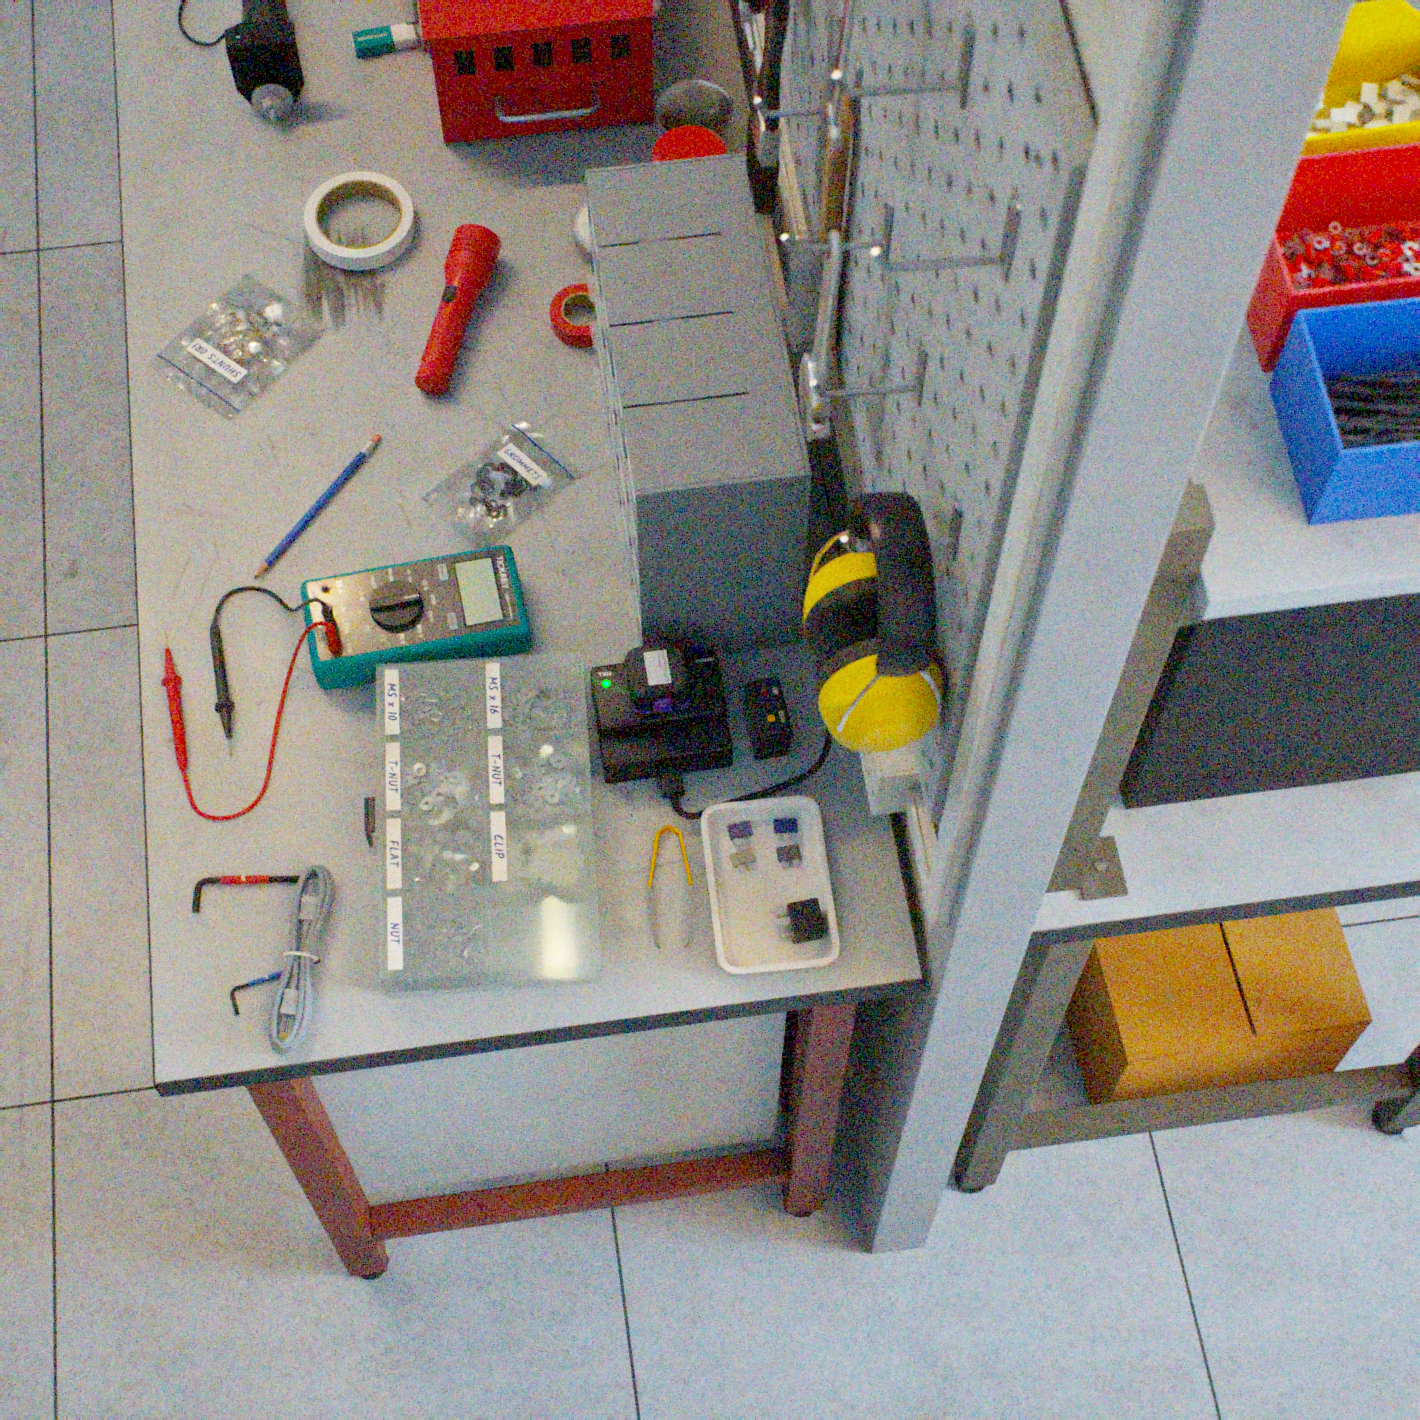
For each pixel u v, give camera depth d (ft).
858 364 5.489
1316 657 5.181
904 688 4.702
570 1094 7.026
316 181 7.060
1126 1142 8.321
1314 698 5.372
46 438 9.695
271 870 6.011
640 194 5.955
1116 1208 8.211
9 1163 8.272
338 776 6.137
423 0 6.765
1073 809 4.883
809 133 5.802
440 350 6.651
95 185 10.312
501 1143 7.360
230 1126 8.336
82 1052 8.462
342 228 6.978
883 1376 7.940
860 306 5.334
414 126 7.161
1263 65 2.890
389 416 6.666
